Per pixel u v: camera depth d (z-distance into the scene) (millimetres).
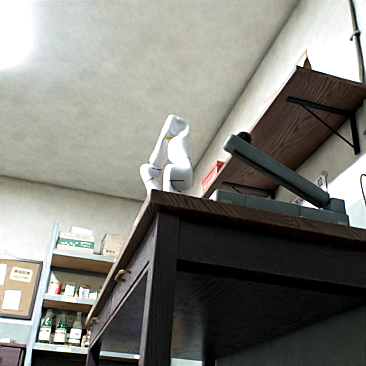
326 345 1598
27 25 2654
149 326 1031
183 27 2604
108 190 4400
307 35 2227
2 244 3980
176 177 1665
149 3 2473
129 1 2468
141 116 3350
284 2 2422
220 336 1882
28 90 3162
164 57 2817
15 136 3669
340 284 1248
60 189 4362
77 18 2589
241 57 2783
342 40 1888
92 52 2813
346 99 1629
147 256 1204
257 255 1210
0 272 3856
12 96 3228
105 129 3518
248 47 2710
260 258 1209
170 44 2721
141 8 2504
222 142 3284
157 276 1088
